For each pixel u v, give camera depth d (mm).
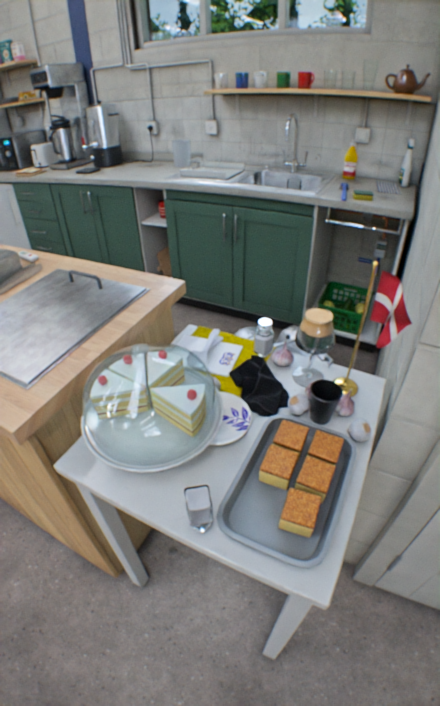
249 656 1020
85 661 1013
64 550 1320
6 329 907
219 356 985
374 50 1680
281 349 946
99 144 2491
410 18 1509
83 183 2393
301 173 2166
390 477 884
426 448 776
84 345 851
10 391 735
